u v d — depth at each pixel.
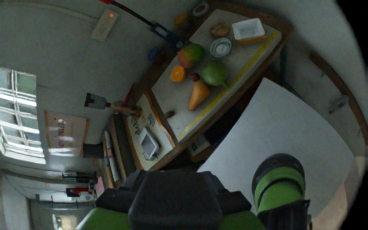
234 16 0.384
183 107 0.526
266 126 0.327
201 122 0.461
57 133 0.894
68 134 0.967
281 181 0.155
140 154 0.756
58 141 0.966
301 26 0.188
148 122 0.747
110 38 0.604
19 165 0.840
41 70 0.493
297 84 0.538
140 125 0.807
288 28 0.236
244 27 0.328
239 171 0.365
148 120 0.751
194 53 0.441
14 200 0.847
